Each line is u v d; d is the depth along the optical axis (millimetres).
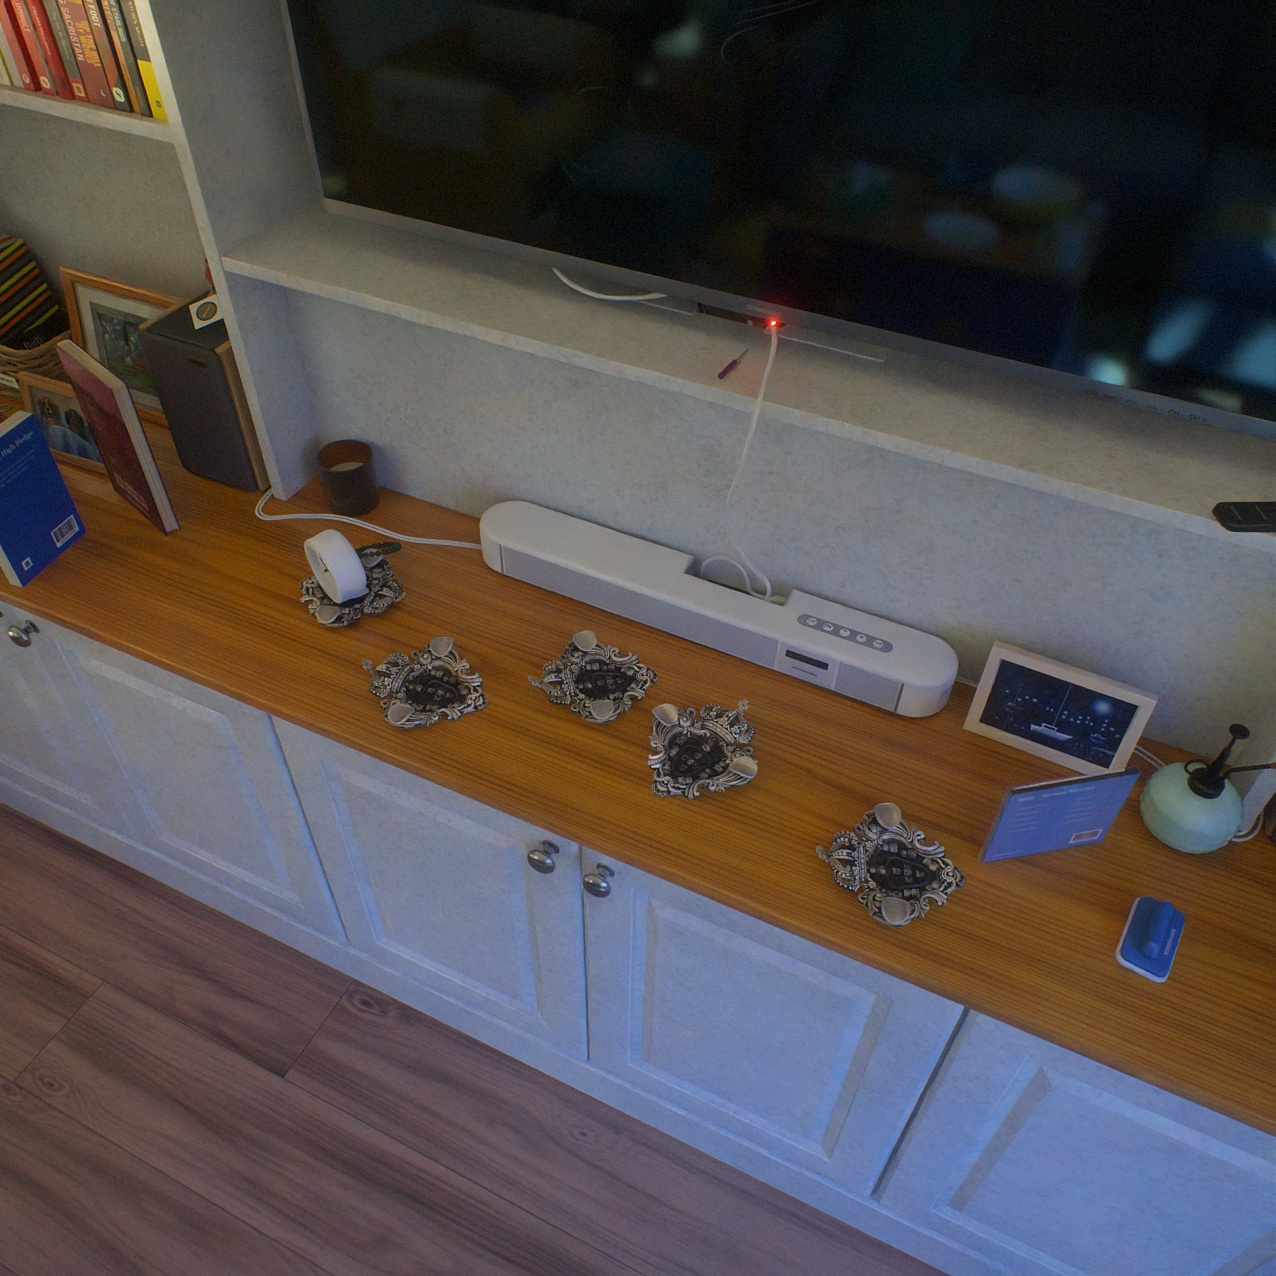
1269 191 840
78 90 1233
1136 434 1047
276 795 1469
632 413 1280
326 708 1262
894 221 984
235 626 1358
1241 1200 1069
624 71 1005
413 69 1100
